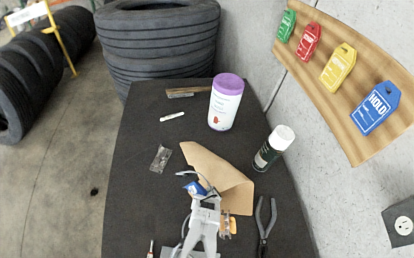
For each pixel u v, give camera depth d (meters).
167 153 0.577
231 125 0.652
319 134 0.444
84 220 1.094
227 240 0.415
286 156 0.624
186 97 0.769
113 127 1.704
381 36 0.209
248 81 0.956
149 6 1.382
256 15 0.744
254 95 0.816
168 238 0.409
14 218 0.938
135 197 0.473
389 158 0.226
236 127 0.675
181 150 0.591
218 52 1.618
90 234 1.035
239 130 0.666
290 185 0.527
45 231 0.961
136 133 0.623
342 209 0.342
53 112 1.784
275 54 0.613
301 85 0.486
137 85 0.808
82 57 2.699
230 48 1.228
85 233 1.032
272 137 0.432
